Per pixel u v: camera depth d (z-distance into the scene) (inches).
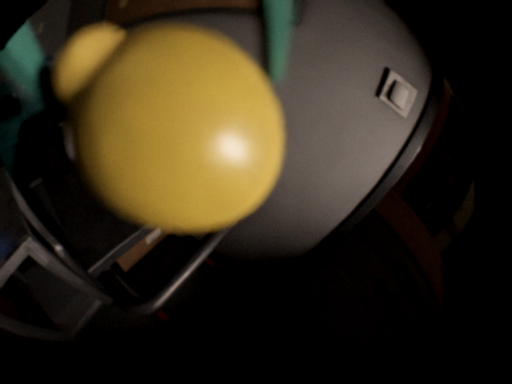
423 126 6.92
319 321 31.79
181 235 35.79
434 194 45.51
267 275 32.49
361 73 9.07
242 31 12.63
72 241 7.50
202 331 28.91
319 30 8.84
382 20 3.90
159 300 6.92
